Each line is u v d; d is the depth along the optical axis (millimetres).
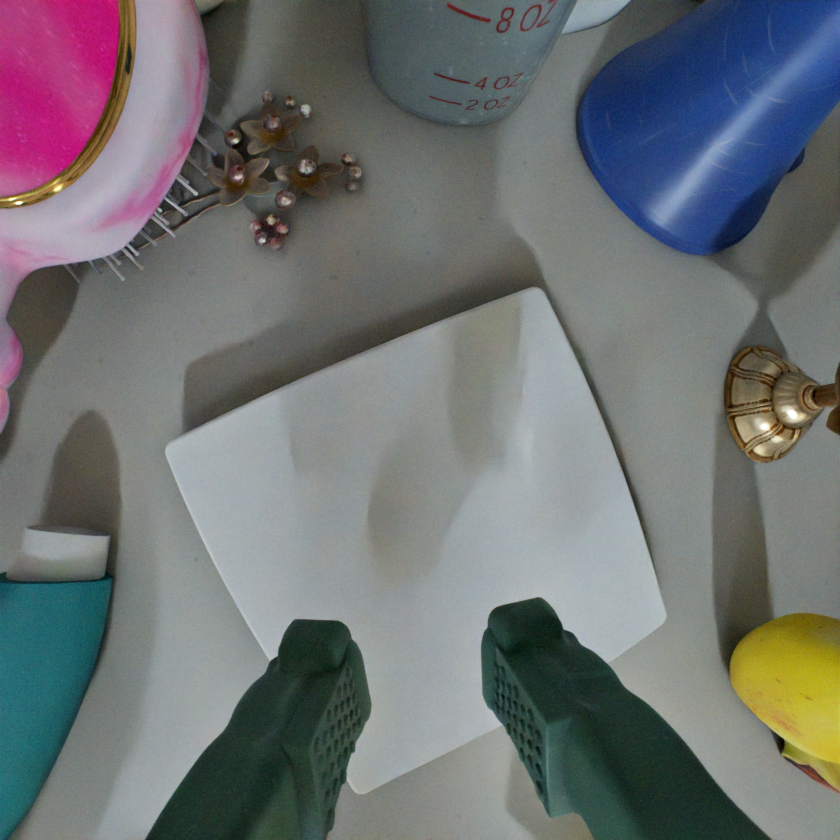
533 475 149
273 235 158
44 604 111
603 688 73
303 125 162
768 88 140
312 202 161
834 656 127
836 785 166
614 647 151
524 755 75
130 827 136
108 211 103
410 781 152
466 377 147
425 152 170
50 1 94
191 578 145
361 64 169
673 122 153
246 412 136
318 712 72
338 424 140
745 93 141
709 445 183
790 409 169
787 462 192
